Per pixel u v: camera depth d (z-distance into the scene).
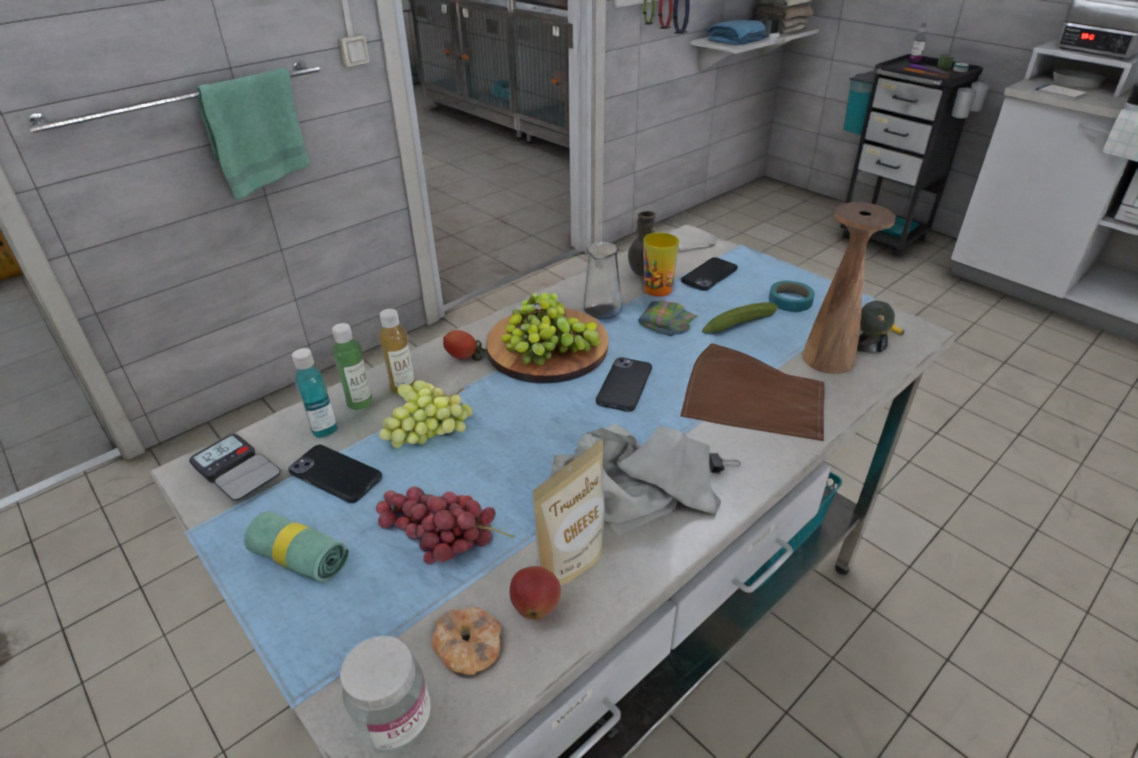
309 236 2.446
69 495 2.209
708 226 3.744
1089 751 1.530
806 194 4.084
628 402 1.265
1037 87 2.684
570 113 3.161
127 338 2.173
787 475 1.131
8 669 1.722
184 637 1.798
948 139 3.172
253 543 0.978
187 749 1.566
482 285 3.261
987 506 2.126
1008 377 2.647
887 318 1.388
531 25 4.482
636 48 3.108
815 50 3.732
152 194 2.040
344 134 2.366
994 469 2.253
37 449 2.386
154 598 1.895
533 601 0.882
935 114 2.995
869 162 3.305
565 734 0.977
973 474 2.236
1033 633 1.773
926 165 3.117
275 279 2.430
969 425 2.428
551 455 1.175
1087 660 1.708
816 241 3.589
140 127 1.941
